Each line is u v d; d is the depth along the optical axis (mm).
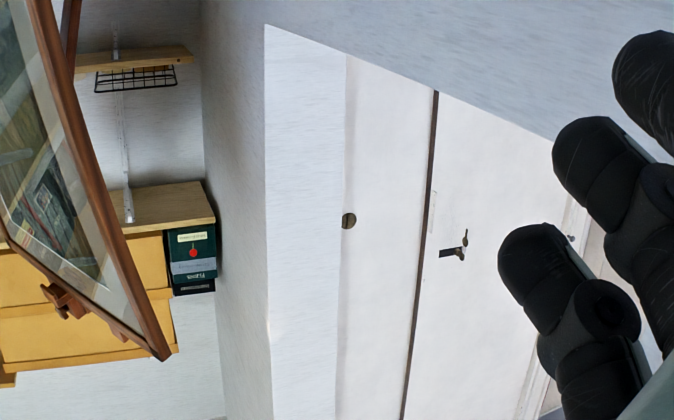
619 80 71
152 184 1760
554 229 99
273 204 1062
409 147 1234
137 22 1557
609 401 75
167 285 1538
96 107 1607
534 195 1381
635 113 70
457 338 1473
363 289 1334
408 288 1382
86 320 1488
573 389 81
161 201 1638
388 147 1215
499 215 1362
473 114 1226
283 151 1029
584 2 286
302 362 1228
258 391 1399
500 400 1660
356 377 1437
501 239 1394
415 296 1388
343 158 1077
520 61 350
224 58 1292
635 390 75
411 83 1177
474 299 1440
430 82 461
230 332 1712
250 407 1567
